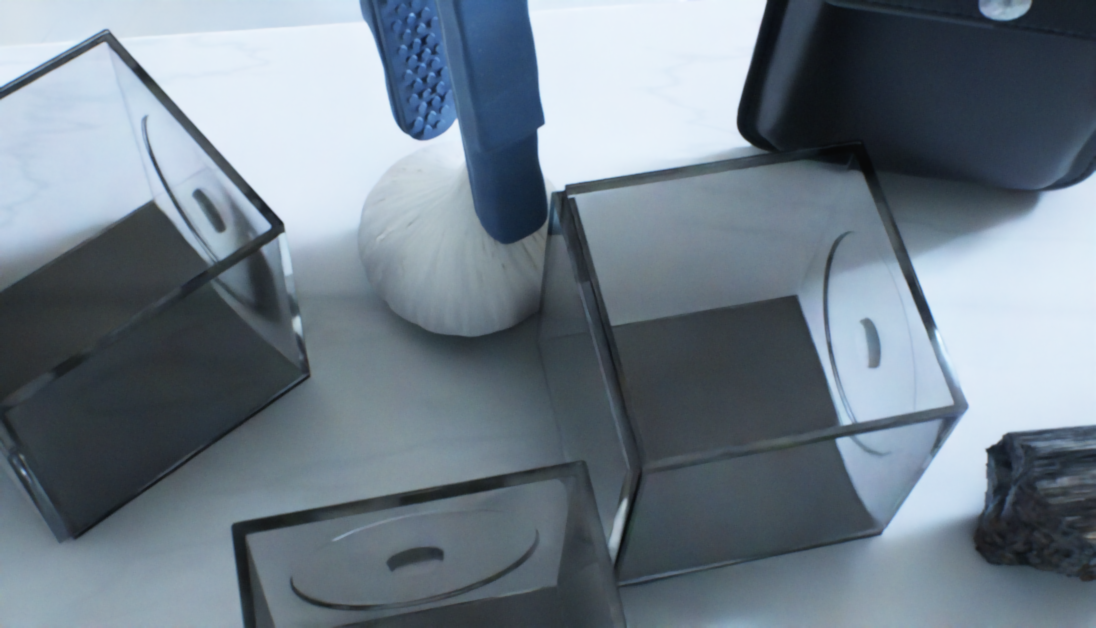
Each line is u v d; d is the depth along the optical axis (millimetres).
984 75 396
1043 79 394
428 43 395
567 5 684
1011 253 445
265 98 458
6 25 660
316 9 675
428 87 405
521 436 405
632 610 382
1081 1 362
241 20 669
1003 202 454
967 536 398
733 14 486
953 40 386
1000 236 448
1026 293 438
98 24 663
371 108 458
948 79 399
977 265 442
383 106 459
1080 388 423
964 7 370
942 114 412
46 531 384
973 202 453
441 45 397
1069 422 417
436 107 411
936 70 397
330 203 440
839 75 406
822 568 391
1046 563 377
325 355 414
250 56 466
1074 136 417
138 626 373
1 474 391
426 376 413
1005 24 373
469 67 336
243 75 462
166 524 387
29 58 461
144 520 387
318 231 435
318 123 454
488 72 339
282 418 404
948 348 427
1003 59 390
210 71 462
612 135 458
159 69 461
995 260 443
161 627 373
